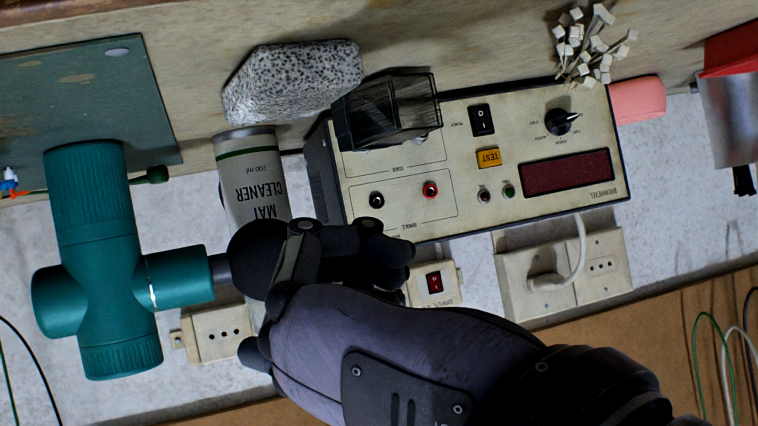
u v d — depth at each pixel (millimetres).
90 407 669
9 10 184
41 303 372
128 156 484
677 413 833
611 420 143
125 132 390
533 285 763
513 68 452
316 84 283
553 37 374
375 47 321
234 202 479
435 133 485
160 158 529
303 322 193
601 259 804
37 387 656
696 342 848
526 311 773
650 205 863
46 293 374
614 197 515
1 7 183
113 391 677
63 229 383
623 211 851
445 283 745
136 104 325
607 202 512
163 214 704
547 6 303
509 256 772
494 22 315
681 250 872
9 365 650
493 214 491
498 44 366
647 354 826
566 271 790
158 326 694
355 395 186
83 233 381
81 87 271
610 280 805
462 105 491
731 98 624
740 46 433
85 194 382
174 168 632
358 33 289
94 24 209
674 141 881
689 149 887
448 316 180
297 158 746
